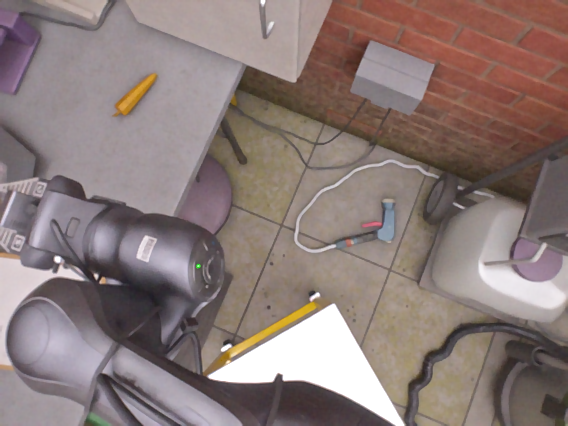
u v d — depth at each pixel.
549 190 0.968
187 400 0.325
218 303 1.621
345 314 1.628
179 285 0.424
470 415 1.579
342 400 0.366
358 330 1.620
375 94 1.123
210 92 0.971
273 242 1.668
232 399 0.332
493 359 1.607
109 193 0.938
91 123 0.960
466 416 1.580
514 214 1.262
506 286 1.232
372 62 1.072
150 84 0.961
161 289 0.437
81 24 0.994
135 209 0.498
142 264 0.434
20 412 0.872
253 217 1.680
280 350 1.008
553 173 0.981
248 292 1.639
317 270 1.651
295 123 1.734
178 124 0.960
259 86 1.639
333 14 1.044
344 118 1.603
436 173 1.708
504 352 1.611
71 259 0.447
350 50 1.162
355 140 1.725
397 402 1.583
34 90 0.970
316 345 1.010
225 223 1.676
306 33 0.848
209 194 1.608
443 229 1.569
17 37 0.935
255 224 1.676
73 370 0.347
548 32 0.830
